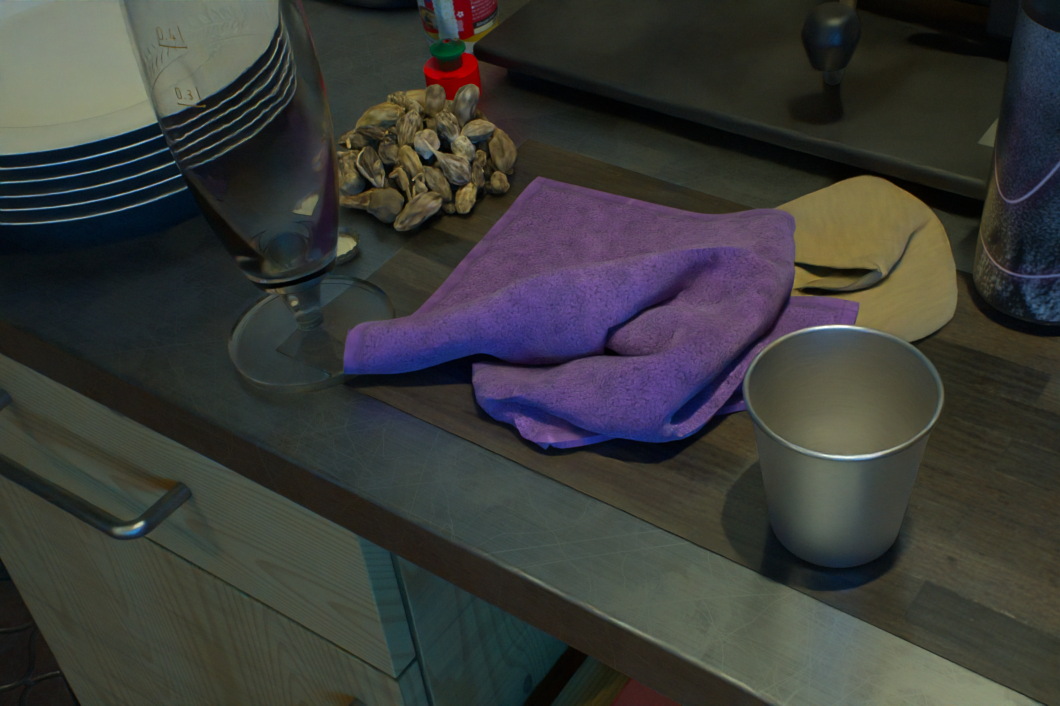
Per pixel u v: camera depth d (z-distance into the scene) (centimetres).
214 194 60.1
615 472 60.8
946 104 75.5
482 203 77.1
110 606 101.4
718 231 71.4
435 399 65.5
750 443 61.4
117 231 78.6
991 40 79.8
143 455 80.5
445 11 87.3
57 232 79.0
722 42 82.9
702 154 78.7
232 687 96.3
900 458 50.7
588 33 85.3
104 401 72.3
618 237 72.7
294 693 89.7
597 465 61.3
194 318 72.1
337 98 87.2
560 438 61.5
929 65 78.6
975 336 65.1
